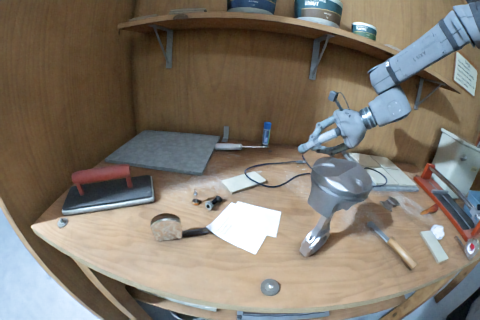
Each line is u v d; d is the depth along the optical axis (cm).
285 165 61.2
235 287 25.4
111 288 43.0
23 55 18.4
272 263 29.7
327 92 65.6
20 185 24.3
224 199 44.1
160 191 44.1
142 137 69.6
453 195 59.2
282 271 28.3
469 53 38.5
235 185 47.8
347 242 33.8
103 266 24.0
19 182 24.0
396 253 29.0
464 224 31.1
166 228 30.2
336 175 22.2
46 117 31.4
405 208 43.3
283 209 42.5
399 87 34.6
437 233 31.0
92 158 53.0
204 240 33.1
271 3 42.8
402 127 67.1
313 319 54.2
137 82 69.1
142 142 65.5
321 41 56.9
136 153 57.6
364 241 33.7
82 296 41.2
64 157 40.1
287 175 55.8
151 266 26.5
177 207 40.0
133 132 77.5
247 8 42.0
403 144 70.6
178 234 31.7
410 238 32.9
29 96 24.3
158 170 52.3
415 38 47.4
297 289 25.2
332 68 61.1
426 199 47.2
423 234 32.5
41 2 15.8
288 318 54.8
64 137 39.3
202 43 61.2
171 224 30.1
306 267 29.0
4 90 16.1
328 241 34.2
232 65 64.5
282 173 56.6
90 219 32.2
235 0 41.7
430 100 58.4
